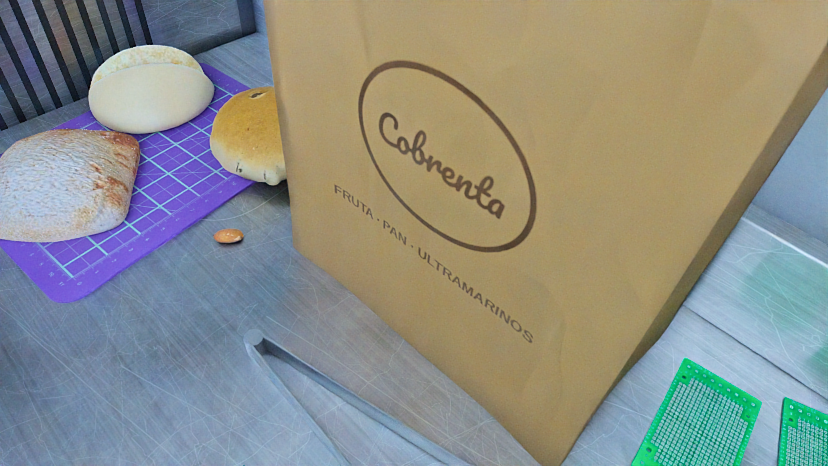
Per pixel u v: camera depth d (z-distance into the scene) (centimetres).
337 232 34.6
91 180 38.1
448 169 24.2
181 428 29.8
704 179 15.3
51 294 34.7
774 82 12.8
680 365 34.4
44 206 36.6
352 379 32.4
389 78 24.1
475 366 30.7
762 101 13.2
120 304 34.9
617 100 16.7
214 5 55.2
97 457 28.4
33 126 46.3
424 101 23.2
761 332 34.2
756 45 12.8
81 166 38.2
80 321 33.8
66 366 31.7
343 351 33.7
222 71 53.6
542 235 22.1
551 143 19.6
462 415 31.3
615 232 19.0
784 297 32.0
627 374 33.8
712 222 15.7
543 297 23.8
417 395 32.0
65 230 37.1
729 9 13.0
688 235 16.5
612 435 31.0
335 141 29.6
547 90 18.5
